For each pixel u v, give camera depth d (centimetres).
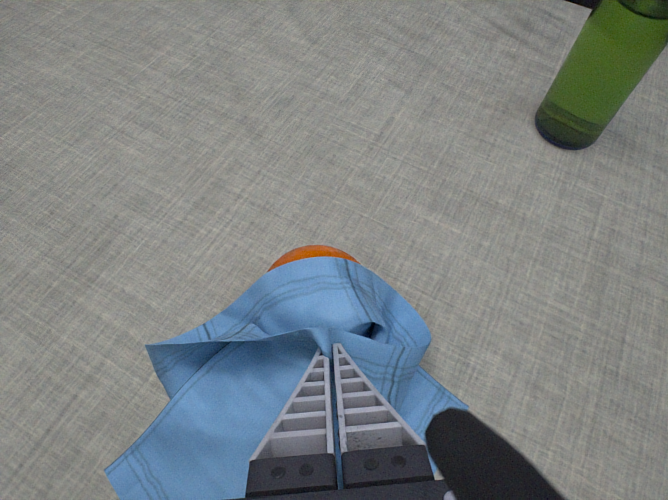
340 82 39.0
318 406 17.3
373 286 23.3
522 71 41.1
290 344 21.6
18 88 36.9
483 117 37.6
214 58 39.9
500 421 25.0
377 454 14.4
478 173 34.3
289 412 17.0
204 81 38.3
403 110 37.5
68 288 27.8
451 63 41.1
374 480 13.6
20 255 28.8
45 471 22.5
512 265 30.3
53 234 29.8
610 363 27.0
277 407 21.6
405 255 30.3
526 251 30.9
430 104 38.1
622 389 26.2
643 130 37.9
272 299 22.0
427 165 34.5
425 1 46.3
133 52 39.9
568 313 28.6
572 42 44.0
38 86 37.1
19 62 38.6
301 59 40.4
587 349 27.4
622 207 33.4
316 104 37.4
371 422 16.6
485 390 25.8
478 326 27.9
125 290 28.0
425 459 14.1
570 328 28.1
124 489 22.1
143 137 34.6
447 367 26.4
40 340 26.0
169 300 27.8
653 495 23.3
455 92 39.1
